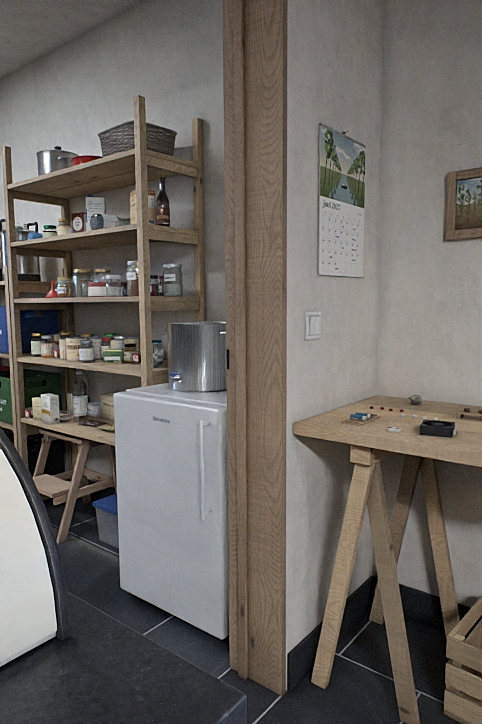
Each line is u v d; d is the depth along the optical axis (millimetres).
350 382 1841
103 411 2949
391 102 1875
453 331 1816
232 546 1685
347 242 1740
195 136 2408
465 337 1794
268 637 1627
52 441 3230
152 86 2602
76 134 3014
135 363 2578
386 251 1938
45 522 453
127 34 2677
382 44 1859
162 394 1996
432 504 1829
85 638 451
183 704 376
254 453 1592
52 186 2764
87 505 3155
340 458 1820
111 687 393
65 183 2698
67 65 3005
